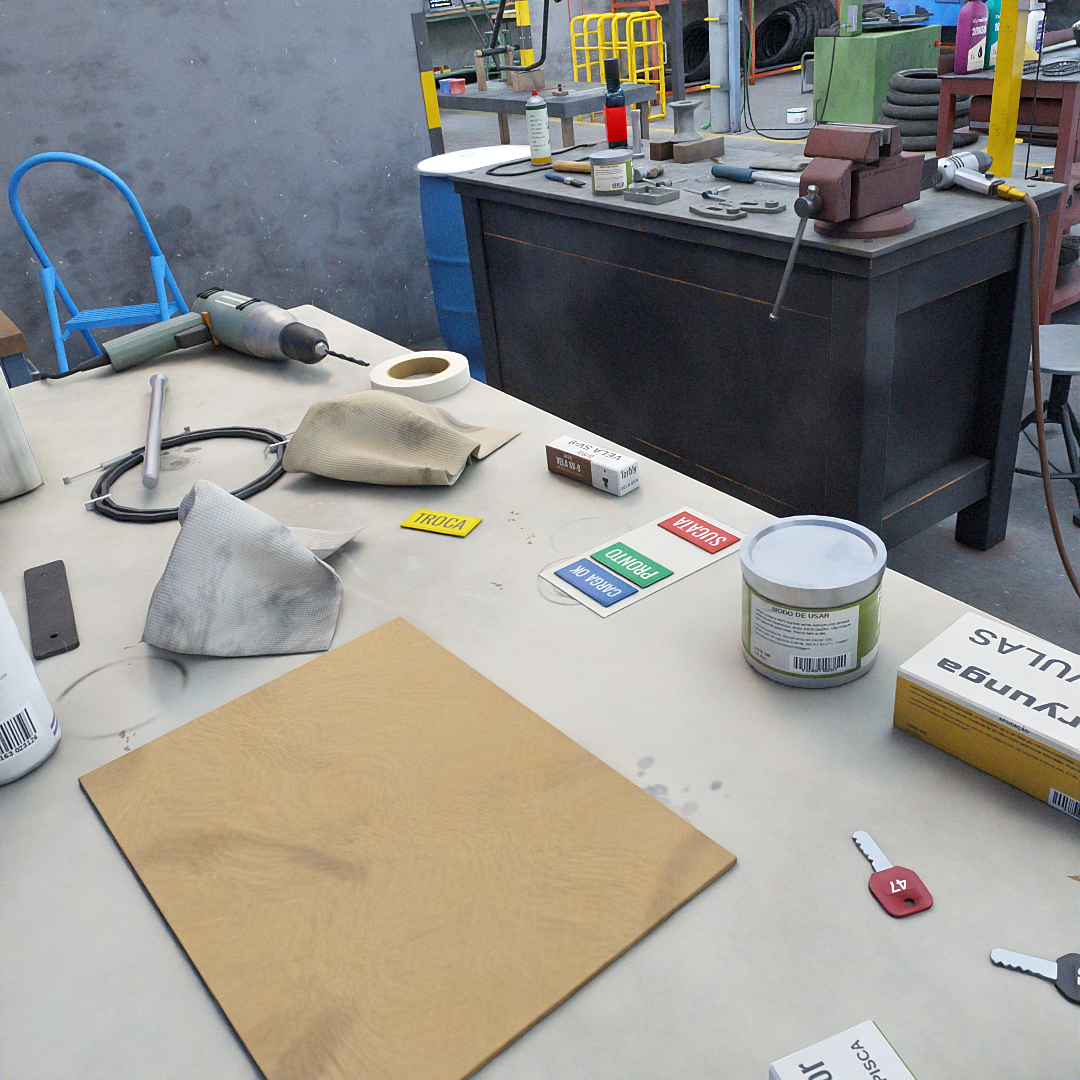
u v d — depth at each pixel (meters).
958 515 2.440
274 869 0.505
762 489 2.278
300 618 0.702
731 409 2.265
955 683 0.517
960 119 6.443
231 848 0.520
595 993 0.431
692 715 0.578
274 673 0.656
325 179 3.740
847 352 1.918
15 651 0.574
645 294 2.363
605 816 0.513
